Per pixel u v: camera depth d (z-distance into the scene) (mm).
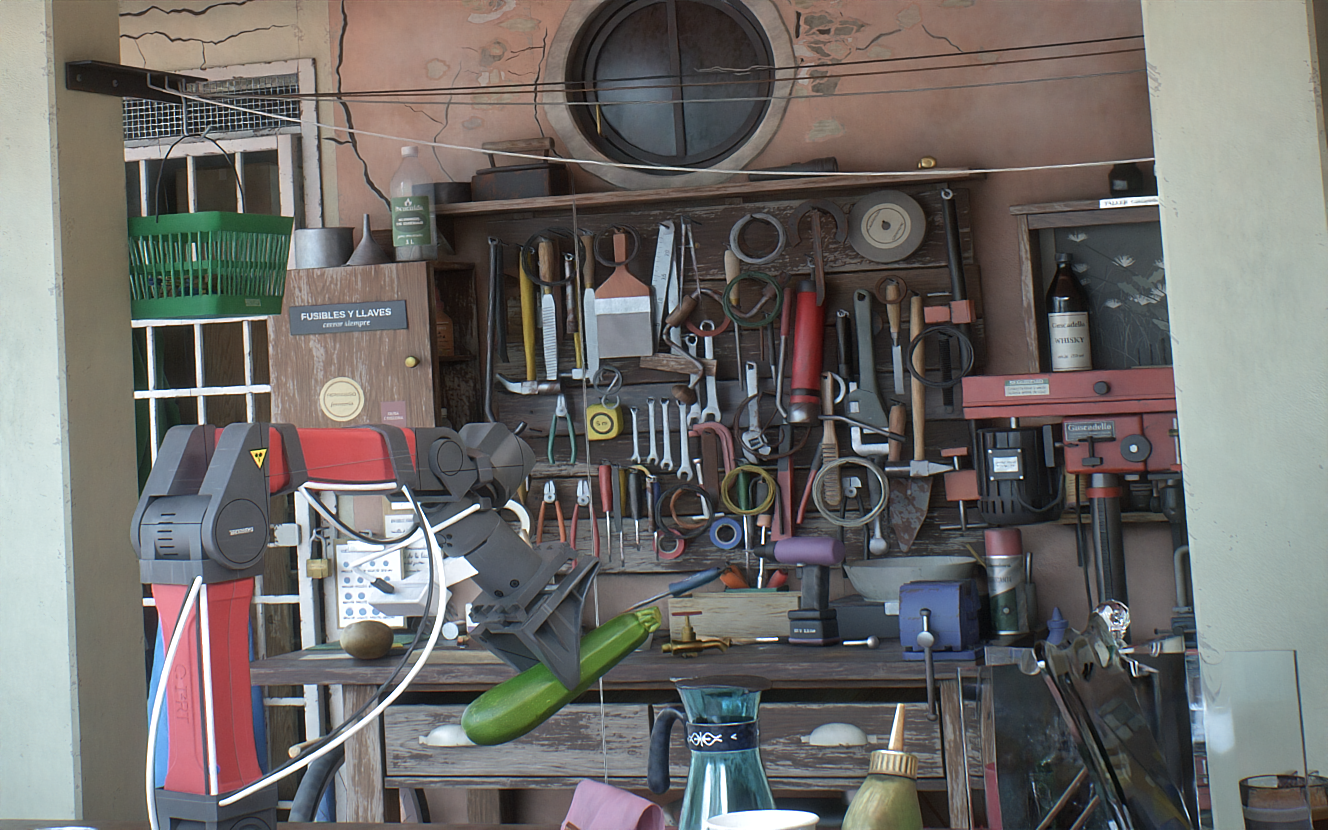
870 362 5250
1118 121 5210
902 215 5267
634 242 5484
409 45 5733
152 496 2226
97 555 3792
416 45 5727
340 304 5465
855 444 5240
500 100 5648
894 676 4629
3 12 3847
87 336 3826
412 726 4957
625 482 5394
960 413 5227
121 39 5970
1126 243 5173
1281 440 3197
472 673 4889
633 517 5370
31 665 3732
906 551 5175
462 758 4918
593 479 5466
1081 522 5043
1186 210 3260
